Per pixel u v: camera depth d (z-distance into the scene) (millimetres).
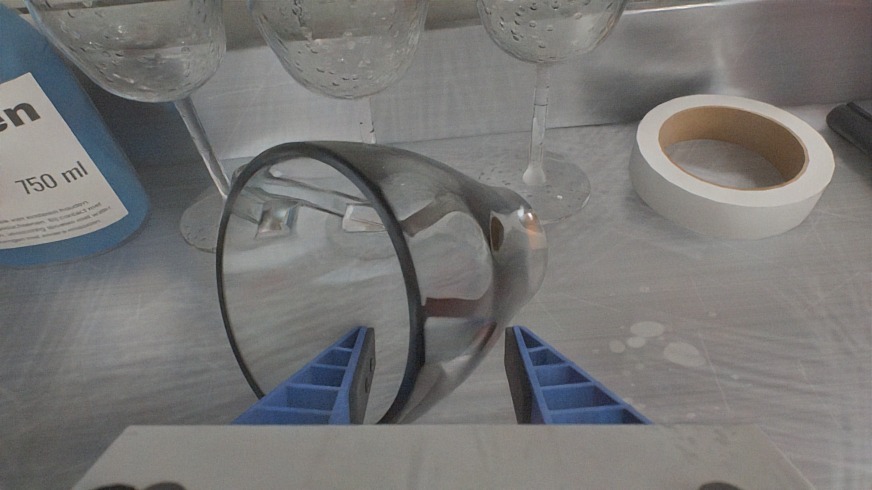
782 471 64
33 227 293
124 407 251
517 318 268
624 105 360
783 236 292
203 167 371
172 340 275
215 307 287
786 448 217
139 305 292
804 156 298
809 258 281
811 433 220
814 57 341
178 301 292
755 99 362
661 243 295
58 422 248
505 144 364
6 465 236
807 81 354
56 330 284
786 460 65
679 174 295
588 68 338
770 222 283
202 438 70
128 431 72
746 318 259
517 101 353
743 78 350
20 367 270
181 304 290
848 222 295
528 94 349
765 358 244
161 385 257
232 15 333
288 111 349
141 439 70
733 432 70
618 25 318
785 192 280
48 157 269
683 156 342
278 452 67
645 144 314
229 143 365
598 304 271
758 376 239
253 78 330
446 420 235
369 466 65
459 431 71
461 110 356
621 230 303
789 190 281
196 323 281
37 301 299
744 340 251
